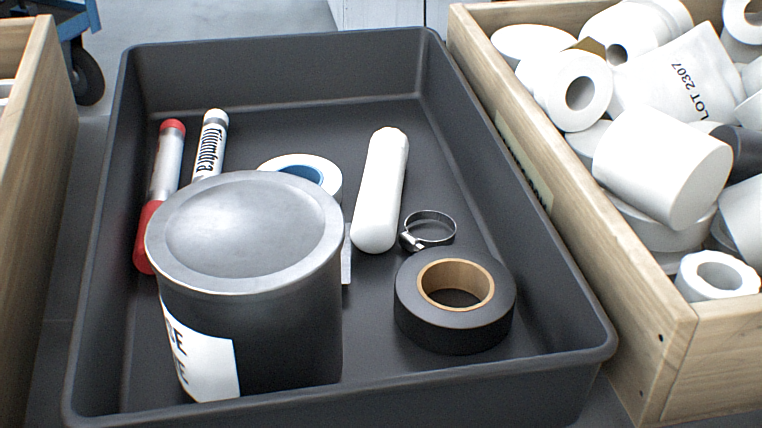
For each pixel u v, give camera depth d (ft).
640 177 1.121
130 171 1.446
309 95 1.791
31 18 1.565
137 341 1.195
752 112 1.330
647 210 1.142
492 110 1.527
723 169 1.140
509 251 1.321
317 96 1.796
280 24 9.017
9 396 1.023
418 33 1.755
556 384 0.998
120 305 1.202
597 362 0.964
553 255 1.140
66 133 1.570
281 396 0.900
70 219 1.452
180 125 1.625
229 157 1.617
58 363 1.168
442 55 1.655
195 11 9.284
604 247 1.111
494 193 1.379
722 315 0.957
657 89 1.506
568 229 1.229
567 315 1.104
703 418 1.100
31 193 1.251
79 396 0.920
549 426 1.064
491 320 1.153
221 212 1.014
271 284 0.894
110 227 1.213
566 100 1.450
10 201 1.132
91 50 8.382
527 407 1.021
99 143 1.668
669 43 1.560
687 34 1.575
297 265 0.922
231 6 9.426
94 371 1.000
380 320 1.240
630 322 1.059
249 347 0.948
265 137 1.683
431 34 1.732
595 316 1.018
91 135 1.694
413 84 1.826
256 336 0.937
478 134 1.448
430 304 1.178
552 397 1.017
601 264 1.127
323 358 1.035
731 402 1.083
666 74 1.517
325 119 1.749
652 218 1.188
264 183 1.063
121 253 1.264
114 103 1.448
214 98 1.750
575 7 1.778
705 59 1.558
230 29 8.882
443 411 0.990
